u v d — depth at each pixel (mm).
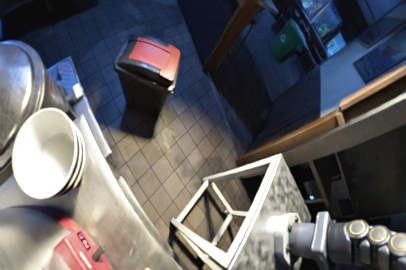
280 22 4056
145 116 1140
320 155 757
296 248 364
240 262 340
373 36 804
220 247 1150
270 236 420
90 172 230
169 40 1501
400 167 1095
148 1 1503
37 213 116
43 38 729
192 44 1672
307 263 1727
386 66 500
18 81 193
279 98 2190
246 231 390
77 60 901
